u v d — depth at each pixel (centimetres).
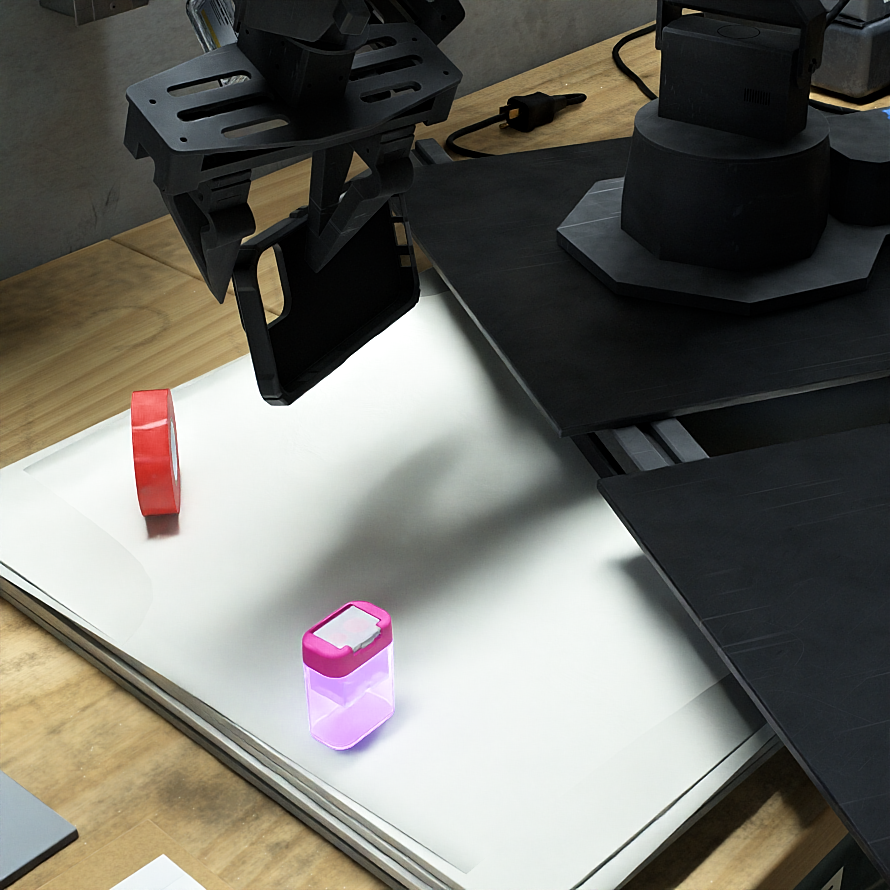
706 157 101.6
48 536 90.8
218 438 99.1
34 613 88.9
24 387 110.7
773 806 76.7
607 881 69.5
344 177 78.8
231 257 73.9
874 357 96.8
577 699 78.6
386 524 91.2
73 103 124.4
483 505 92.7
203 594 86.1
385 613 75.4
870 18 148.7
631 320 101.1
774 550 80.7
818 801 77.0
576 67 162.4
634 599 85.2
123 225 132.0
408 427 99.9
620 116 151.1
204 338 116.2
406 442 98.4
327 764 75.2
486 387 103.8
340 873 73.6
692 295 102.1
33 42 119.9
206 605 85.3
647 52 165.9
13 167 122.4
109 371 112.4
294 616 84.4
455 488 94.2
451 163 122.5
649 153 104.6
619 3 169.9
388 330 110.4
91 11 116.8
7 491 94.6
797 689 72.0
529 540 89.7
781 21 99.8
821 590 77.9
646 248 107.5
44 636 88.2
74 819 76.7
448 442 98.3
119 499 93.7
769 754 78.4
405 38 75.0
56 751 80.6
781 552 80.6
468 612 84.5
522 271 107.1
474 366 106.0
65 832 75.2
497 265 107.9
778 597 77.5
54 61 121.8
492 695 79.0
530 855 70.3
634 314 101.8
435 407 101.8
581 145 125.1
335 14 64.6
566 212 114.8
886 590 77.9
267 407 102.0
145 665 81.7
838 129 112.6
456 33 153.2
